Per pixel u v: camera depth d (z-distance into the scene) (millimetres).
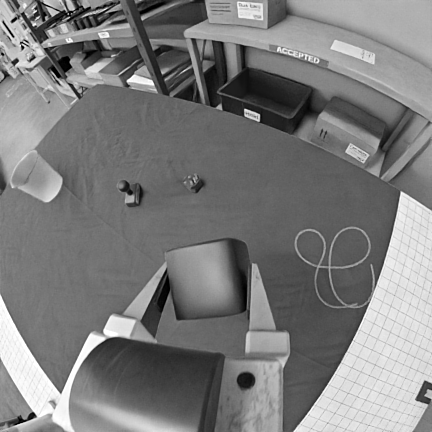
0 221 686
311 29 556
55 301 512
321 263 471
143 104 792
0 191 1392
